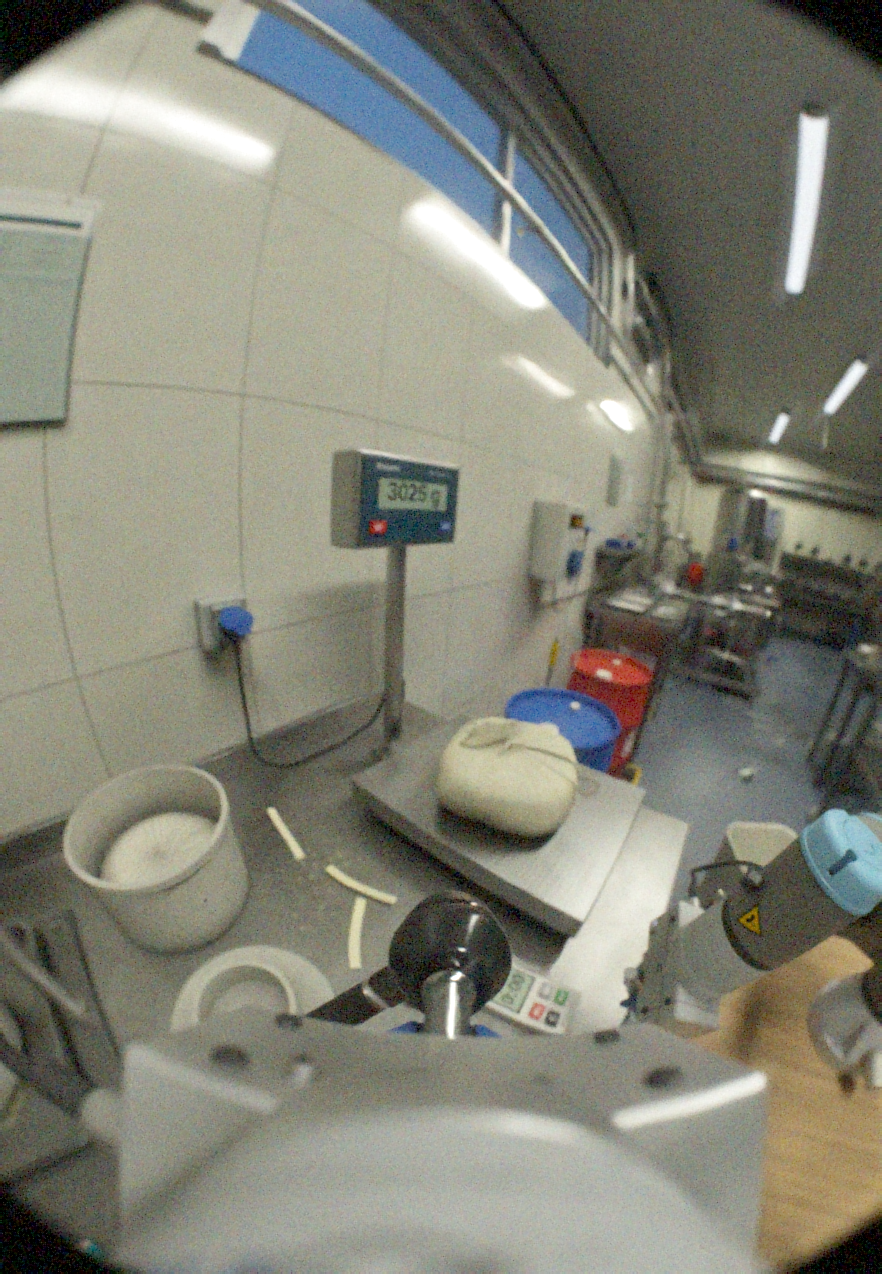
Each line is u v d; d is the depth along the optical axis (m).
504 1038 0.063
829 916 0.123
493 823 0.490
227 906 0.365
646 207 1.336
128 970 0.271
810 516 5.108
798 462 5.004
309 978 0.323
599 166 0.977
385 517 0.536
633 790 0.593
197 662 0.560
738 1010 0.269
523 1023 0.291
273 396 0.532
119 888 0.258
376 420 0.712
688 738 2.441
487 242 0.763
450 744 0.574
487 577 1.202
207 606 0.518
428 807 0.542
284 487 0.605
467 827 0.509
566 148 0.856
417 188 0.546
